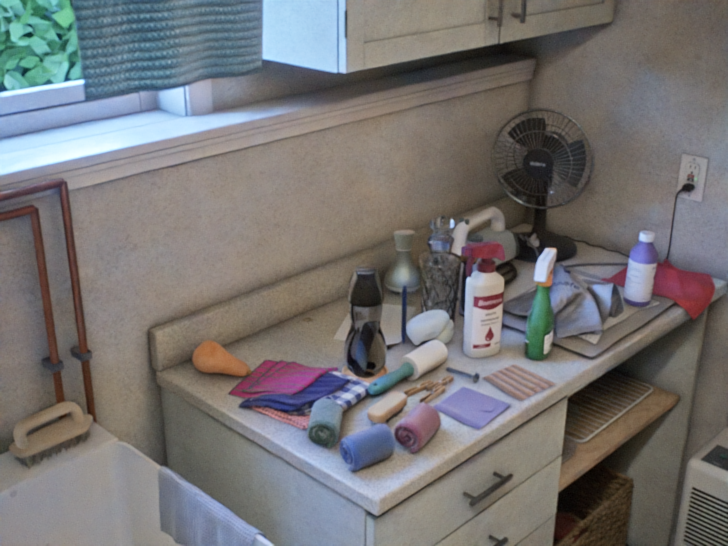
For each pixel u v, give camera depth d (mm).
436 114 2415
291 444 1711
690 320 2482
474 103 2515
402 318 2044
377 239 2386
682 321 2386
